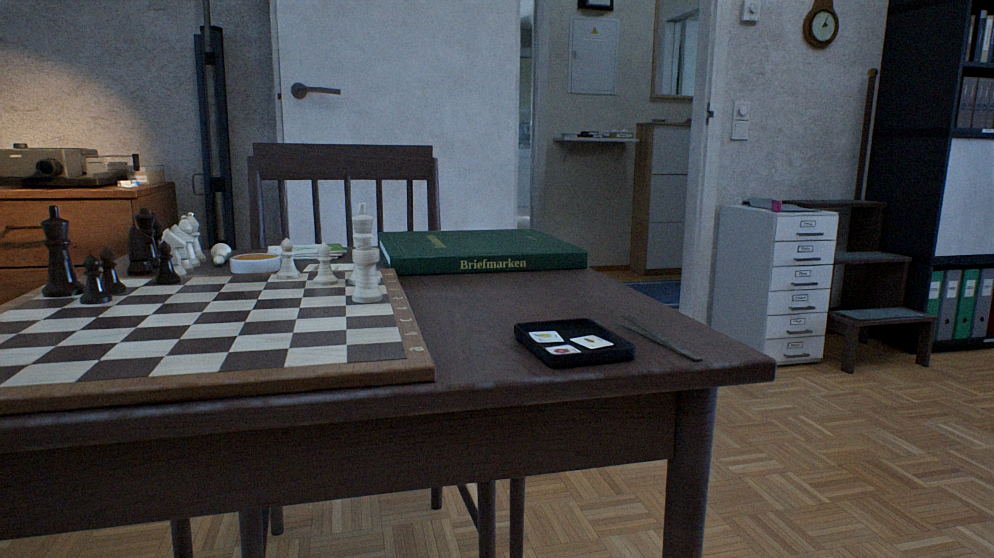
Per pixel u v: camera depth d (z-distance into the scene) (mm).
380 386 468
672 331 622
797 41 2781
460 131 2359
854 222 2982
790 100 2829
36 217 1789
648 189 4332
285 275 766
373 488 518
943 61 2605
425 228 2366
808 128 2880
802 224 2490
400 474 522
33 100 2102
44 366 460
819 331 2615
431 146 1391
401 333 555
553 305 718
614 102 4414
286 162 1312
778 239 2477
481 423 531
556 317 667
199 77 2159
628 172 4542
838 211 3010
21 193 1762
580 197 4486
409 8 2193
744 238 2661
